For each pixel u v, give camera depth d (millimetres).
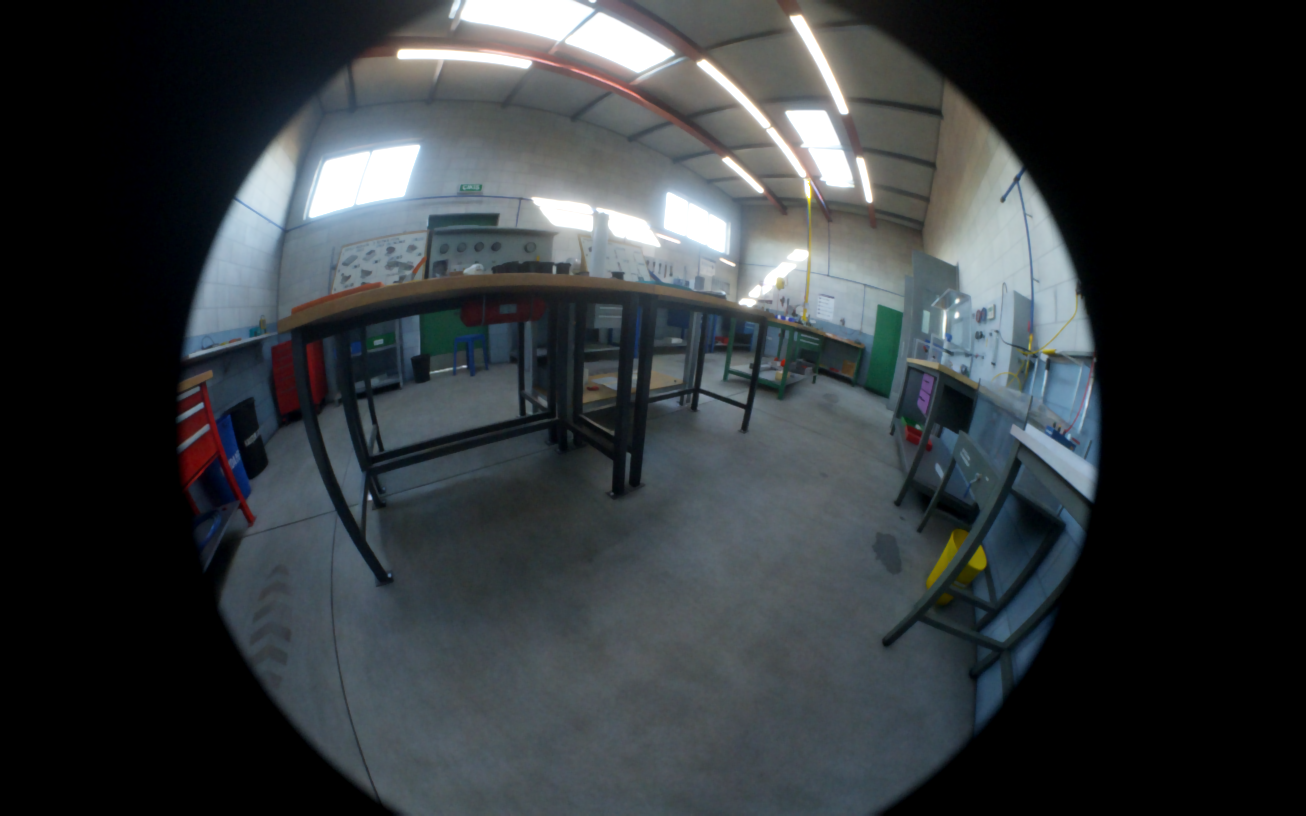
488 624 587
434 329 2839
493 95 1292
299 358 265
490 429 1355
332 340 1674
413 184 1593
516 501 1144
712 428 2066
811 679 427
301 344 260
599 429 1443
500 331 3391
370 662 260
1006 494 173
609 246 1351
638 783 193
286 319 185
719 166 3902
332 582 406
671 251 4888
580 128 2568
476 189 2221
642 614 719
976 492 411
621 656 575
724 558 948
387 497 944
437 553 775
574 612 700
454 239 814
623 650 595
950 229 1062
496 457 1445
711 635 645
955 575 280
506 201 2620
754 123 2083
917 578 637
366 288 369
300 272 909
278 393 954
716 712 396
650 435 1877
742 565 911
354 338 1927
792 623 645
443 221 2277
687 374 2334
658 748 300
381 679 235
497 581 747
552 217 3169
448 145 1560
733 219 5799
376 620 407
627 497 1265
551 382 1518
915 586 603
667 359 4440
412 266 698
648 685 490
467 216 2461
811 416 2561
